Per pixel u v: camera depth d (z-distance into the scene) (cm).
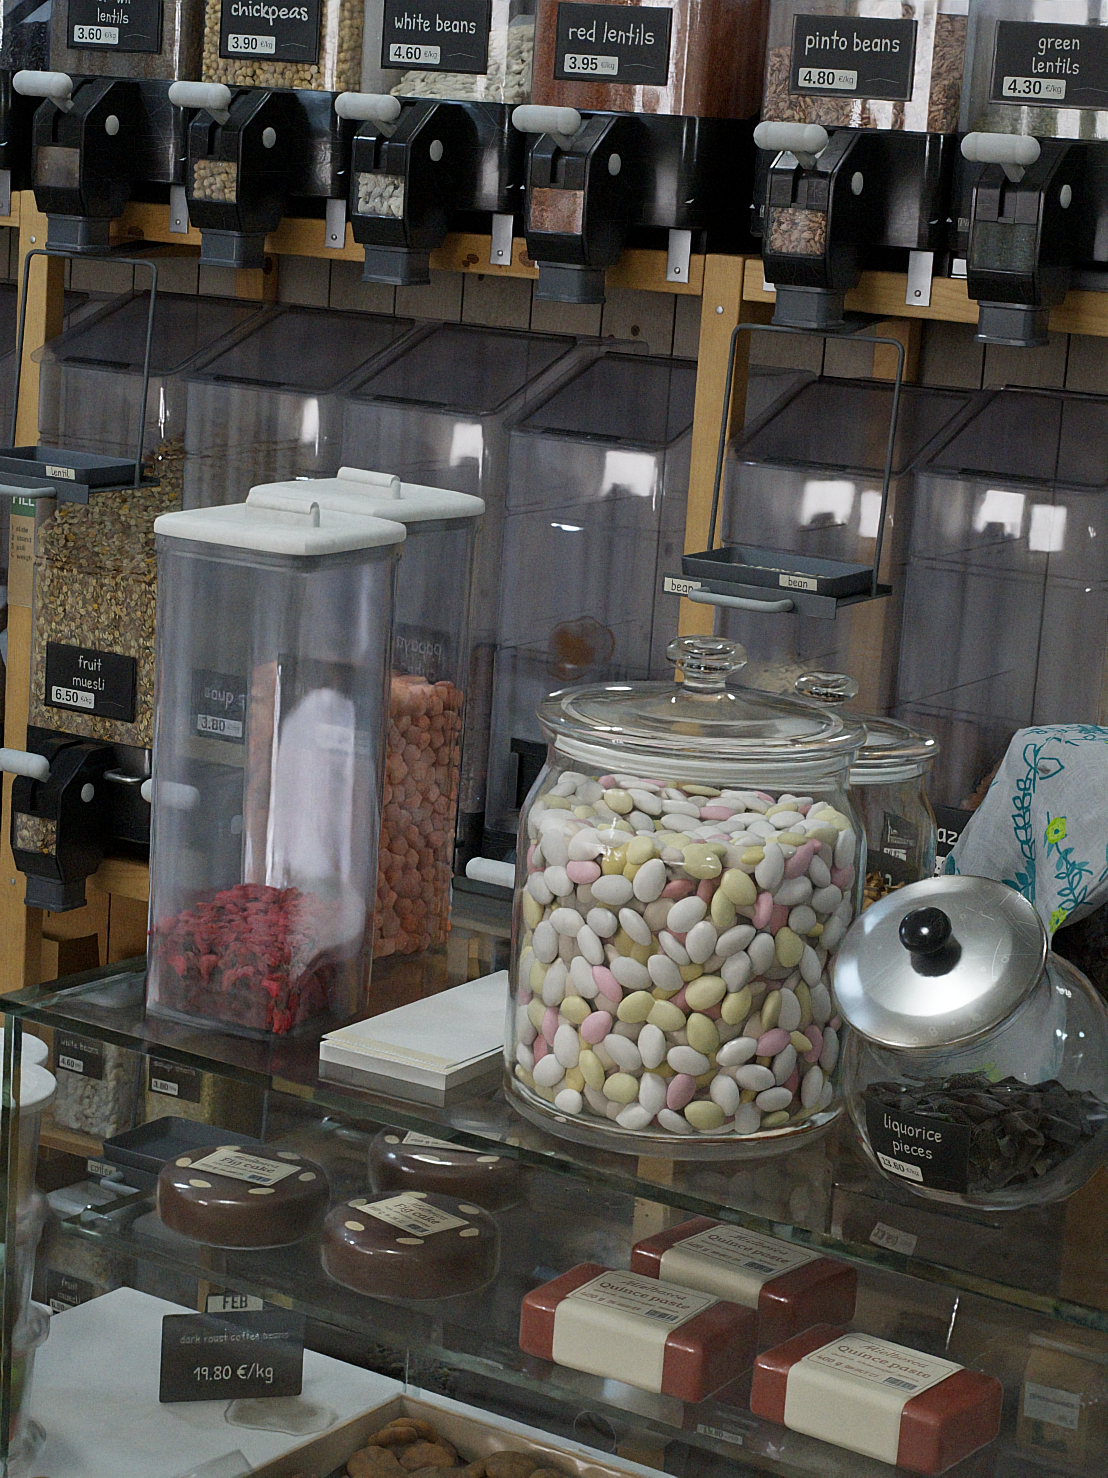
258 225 336.7
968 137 285.9
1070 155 290.5
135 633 360.9
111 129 345.9
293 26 337.2
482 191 328.3
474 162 328.3
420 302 391.9
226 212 334.7
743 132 322.9
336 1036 177.7
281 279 402.3
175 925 182.9
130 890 369.9
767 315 326.0
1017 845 178.8
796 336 365.9
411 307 392.7
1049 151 290.4
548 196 314.1
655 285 322.7
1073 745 178.0
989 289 291.8
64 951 398.5
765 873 161.7
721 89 318.3
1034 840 177.5
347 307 397.7
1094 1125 160.1
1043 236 288.0
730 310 318.4
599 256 315.2
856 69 304.4
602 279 318.2
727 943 161.9
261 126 334.4
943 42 318.7
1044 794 177.2
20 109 361.6
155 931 182.9
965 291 305.3
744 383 321.6
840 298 304.5
